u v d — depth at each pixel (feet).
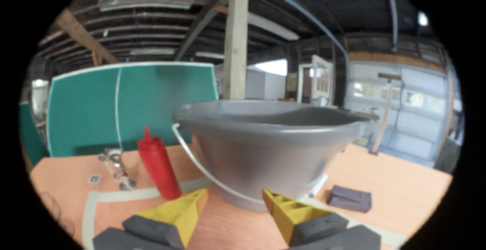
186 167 1.191
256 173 0.429
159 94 2.562
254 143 0.297
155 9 4.306
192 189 0.871
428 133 2.135
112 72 1.913
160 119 2.521
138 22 5.197
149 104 2.419
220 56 11.970
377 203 0.445
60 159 0.513
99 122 1.716
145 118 2.340
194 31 6.472
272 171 0.410
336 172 1.046
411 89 3.176
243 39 3.118
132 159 1.164
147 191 0.735
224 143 0.410
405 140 3.888
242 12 2.756
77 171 0.561
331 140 0.280
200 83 3.139
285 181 0.438
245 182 0.474
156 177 0.612
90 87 1.578
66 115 1.131
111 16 2.715
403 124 4.076
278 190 0.473
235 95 3.522
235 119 1.285
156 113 2.487
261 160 0.393
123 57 11.421
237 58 3.218
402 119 4.134
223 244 0.382
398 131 4.382
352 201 0.536
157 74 2.558
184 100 2.870
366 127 0.358
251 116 1.335
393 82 4.258
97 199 0.410
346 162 1.209
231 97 3.471
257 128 0.297
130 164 1.055
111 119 1.897
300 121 1.158
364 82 6.211
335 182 0.890
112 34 5.258
